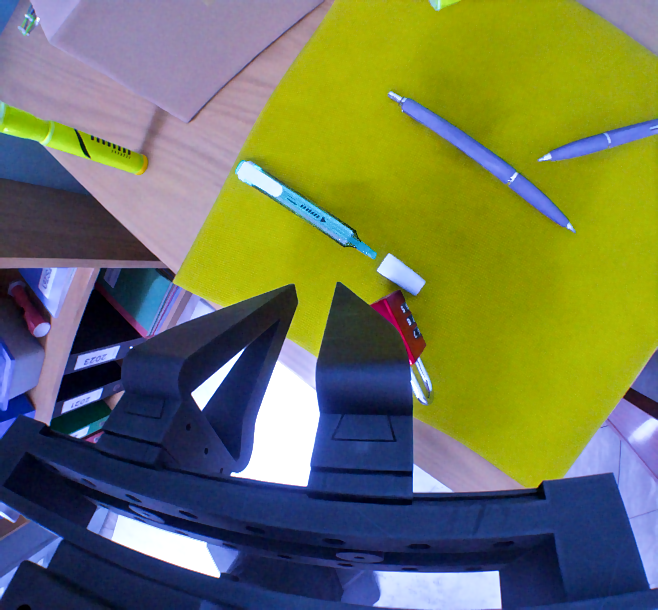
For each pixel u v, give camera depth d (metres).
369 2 0.182
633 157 0.151
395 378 0.064
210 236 0.220
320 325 0.206
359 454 0.059
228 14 0.157
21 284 0.668
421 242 0.188
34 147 0.613
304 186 0.203
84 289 0.617
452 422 0.190
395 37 0.181
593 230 0.162
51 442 0.067
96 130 0.247
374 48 0.185
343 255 0.200
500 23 0.163
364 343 0.077
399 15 0.179
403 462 0.056
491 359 0.183
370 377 0.065
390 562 0.061
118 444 0.066
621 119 0.150
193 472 0.063
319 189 0.200
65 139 0.159
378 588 0.302
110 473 0.060
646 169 0.149
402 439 0.060
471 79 0.172
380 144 0.190
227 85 0.212
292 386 0.307
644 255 0.154
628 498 0.769
